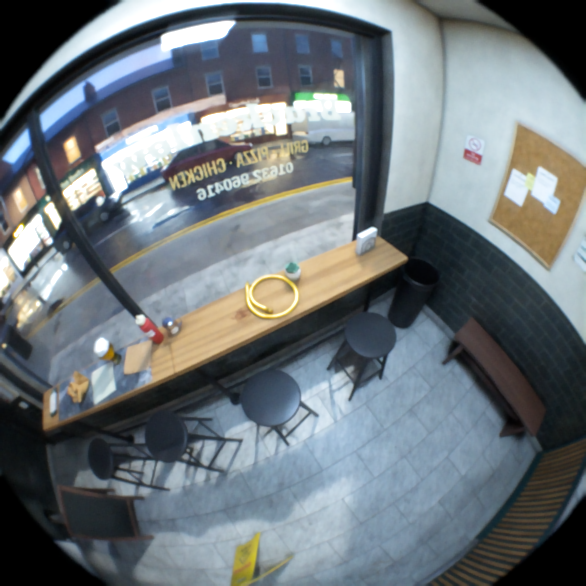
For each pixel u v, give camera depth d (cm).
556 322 71.1
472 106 66.0
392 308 199.0
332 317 197.8
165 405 159.2
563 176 34.5
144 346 91.8
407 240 176.1
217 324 99.1
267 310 100.0
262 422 94.1
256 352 173.1
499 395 119.6
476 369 143.5
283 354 197.8
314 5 23.3
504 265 107.7
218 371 164.5
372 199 133.9
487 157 82.2
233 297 109.8
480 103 59.1
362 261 120.1
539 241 72.0
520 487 56.3
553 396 70.7
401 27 34.0
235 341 92.2
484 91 49.3
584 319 44.7
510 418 113.4
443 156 113.9
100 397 71.0
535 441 80.8
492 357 123.6
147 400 141.7
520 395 95.2
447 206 135.7
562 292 63.0
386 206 132.3
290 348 196.4
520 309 103.0
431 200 147.3
